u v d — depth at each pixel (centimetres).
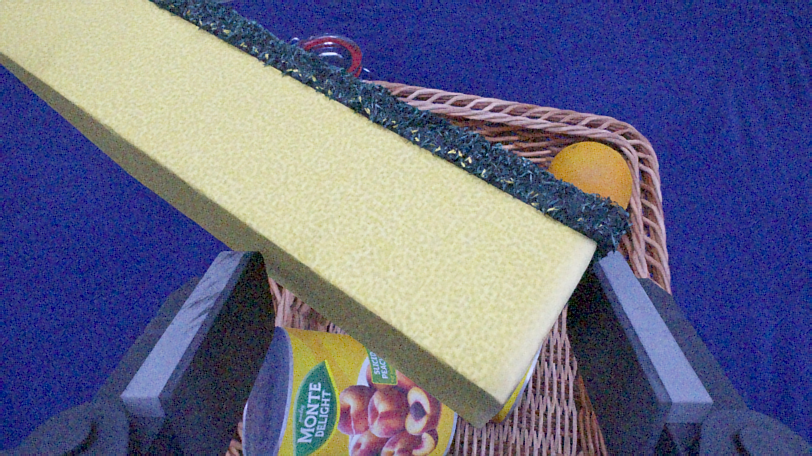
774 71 59.4
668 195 49.4
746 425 5.3
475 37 60.1
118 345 39.6
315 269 6.6
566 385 38.4
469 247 6.5
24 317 40.4
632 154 39.0
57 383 37.9
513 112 41.3
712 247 46.6
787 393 40.0
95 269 42.8
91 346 39.4
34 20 9.4
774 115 55.7
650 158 38.6
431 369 7.4
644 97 56.2
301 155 7.5
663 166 51.3
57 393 37.6
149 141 7.8
